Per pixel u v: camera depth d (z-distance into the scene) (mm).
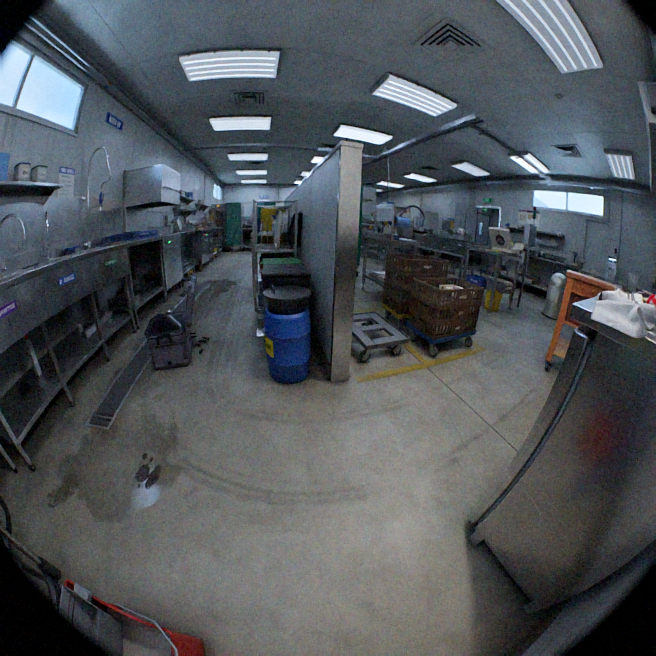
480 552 442
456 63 1573
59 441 510
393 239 2976
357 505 737
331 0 974
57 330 1085
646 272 1644
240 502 693
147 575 248
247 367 1640
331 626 262
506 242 2940
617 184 2005
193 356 1677
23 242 608
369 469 914
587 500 185
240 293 3359
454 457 932
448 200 7786
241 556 473
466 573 378
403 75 2086
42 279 605
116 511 417
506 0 452
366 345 1716
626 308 224
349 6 1043
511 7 493
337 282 1354
